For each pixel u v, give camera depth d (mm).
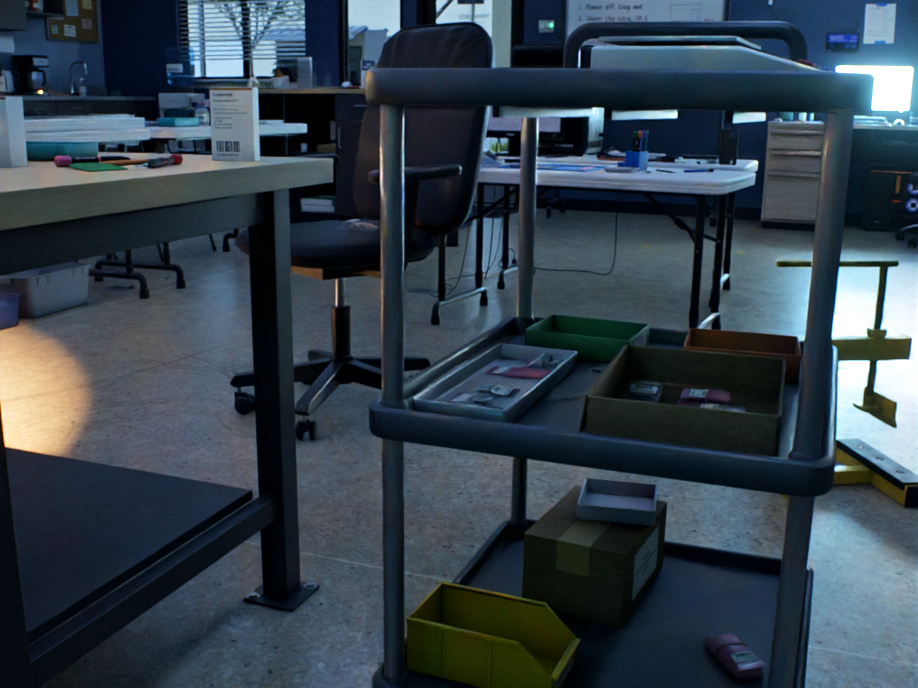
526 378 1292
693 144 7949
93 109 8854
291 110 6993
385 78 1000
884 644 1616
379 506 2160
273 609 1710
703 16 7255
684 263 5619
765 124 7720
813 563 1910
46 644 1206
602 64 953
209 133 4642
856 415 2851
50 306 4050
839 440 2458
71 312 4093
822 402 940
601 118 4860
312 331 3806
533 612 1277
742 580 1502
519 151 4679
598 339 1380
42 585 1317
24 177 1158
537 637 1283
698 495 2245
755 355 1312
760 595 1455
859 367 3390
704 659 1283
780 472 949
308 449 2508
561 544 1373
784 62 884
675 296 4624
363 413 2807
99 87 9698
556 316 1528
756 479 959
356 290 4654
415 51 2778
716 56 907
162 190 1206
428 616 1289
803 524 969
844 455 2442
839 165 883
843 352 2217
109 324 3880
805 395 941
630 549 1353
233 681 1492
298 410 2520
